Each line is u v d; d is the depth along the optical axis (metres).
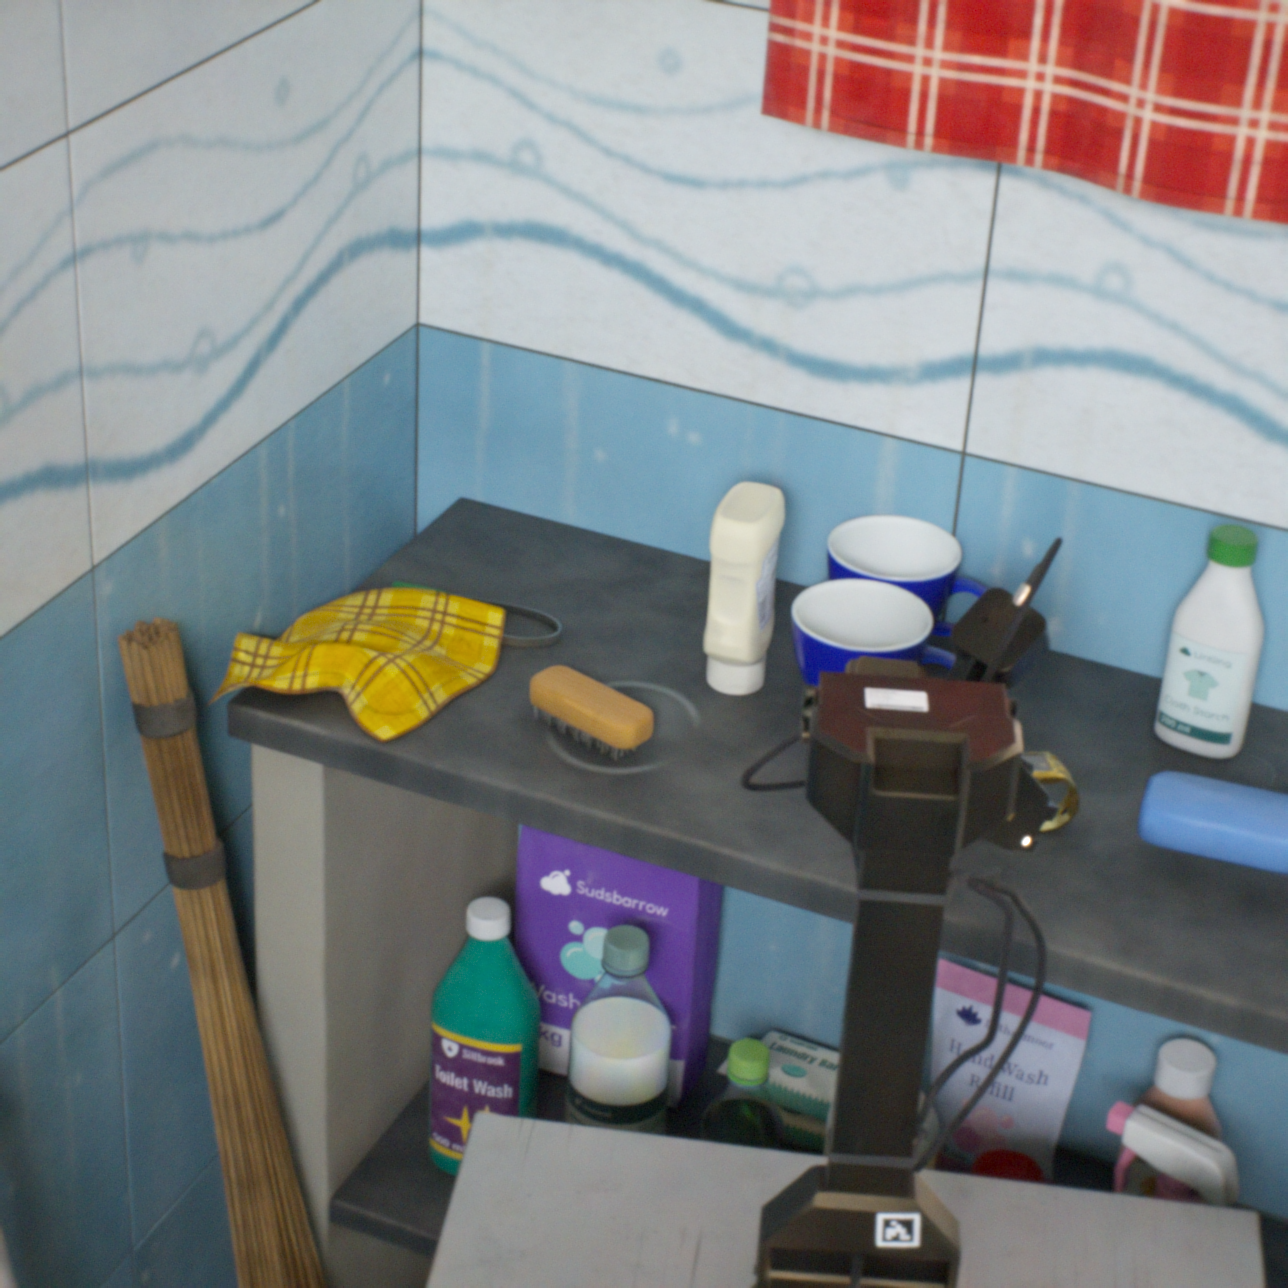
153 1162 2.134
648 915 2.221
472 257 2.137
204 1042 2.014
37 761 1.828
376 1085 2.230
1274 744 1.977
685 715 1.974
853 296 2.015
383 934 2.165
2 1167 1.922
